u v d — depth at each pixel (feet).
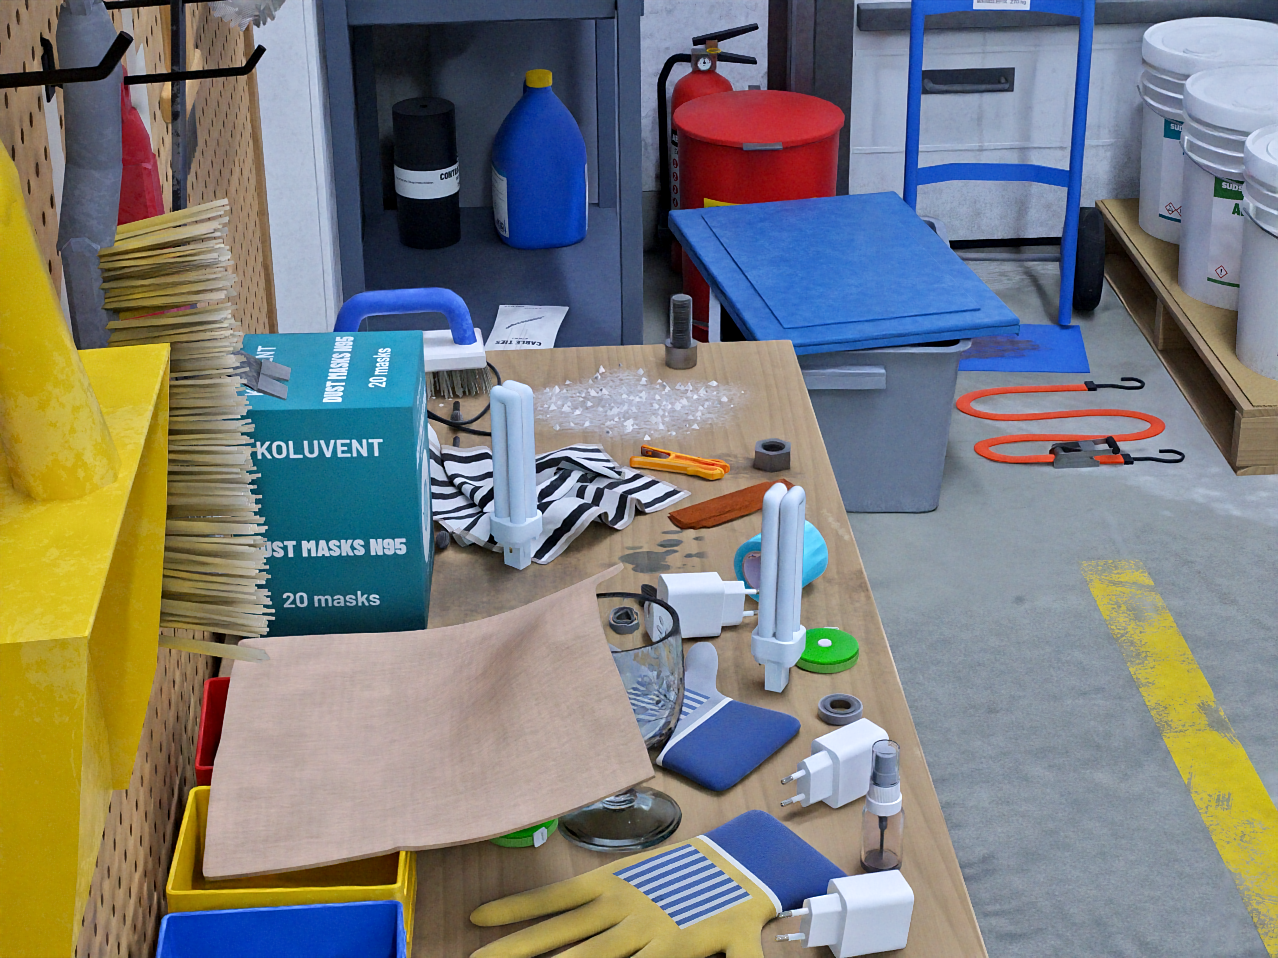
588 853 4.947
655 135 15.646
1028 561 11.993
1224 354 13.289
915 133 14.165
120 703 3.313
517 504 5.956
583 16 11.017
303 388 5.571
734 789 5.154
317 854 4.559
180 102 4.399
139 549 3.168
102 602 3.213
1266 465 12.834
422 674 5.081
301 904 4.447
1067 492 12.685
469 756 4.722
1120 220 15.247
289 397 5.526
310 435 5.498
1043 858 9.701
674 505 6.380
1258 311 12.908
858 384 11.981
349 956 4.441
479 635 5.172
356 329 6.963
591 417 6.892
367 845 4.557
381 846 4.547
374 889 4.437
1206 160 13.618
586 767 4.598
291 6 10.397
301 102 10.591
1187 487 12.723
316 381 5.607
